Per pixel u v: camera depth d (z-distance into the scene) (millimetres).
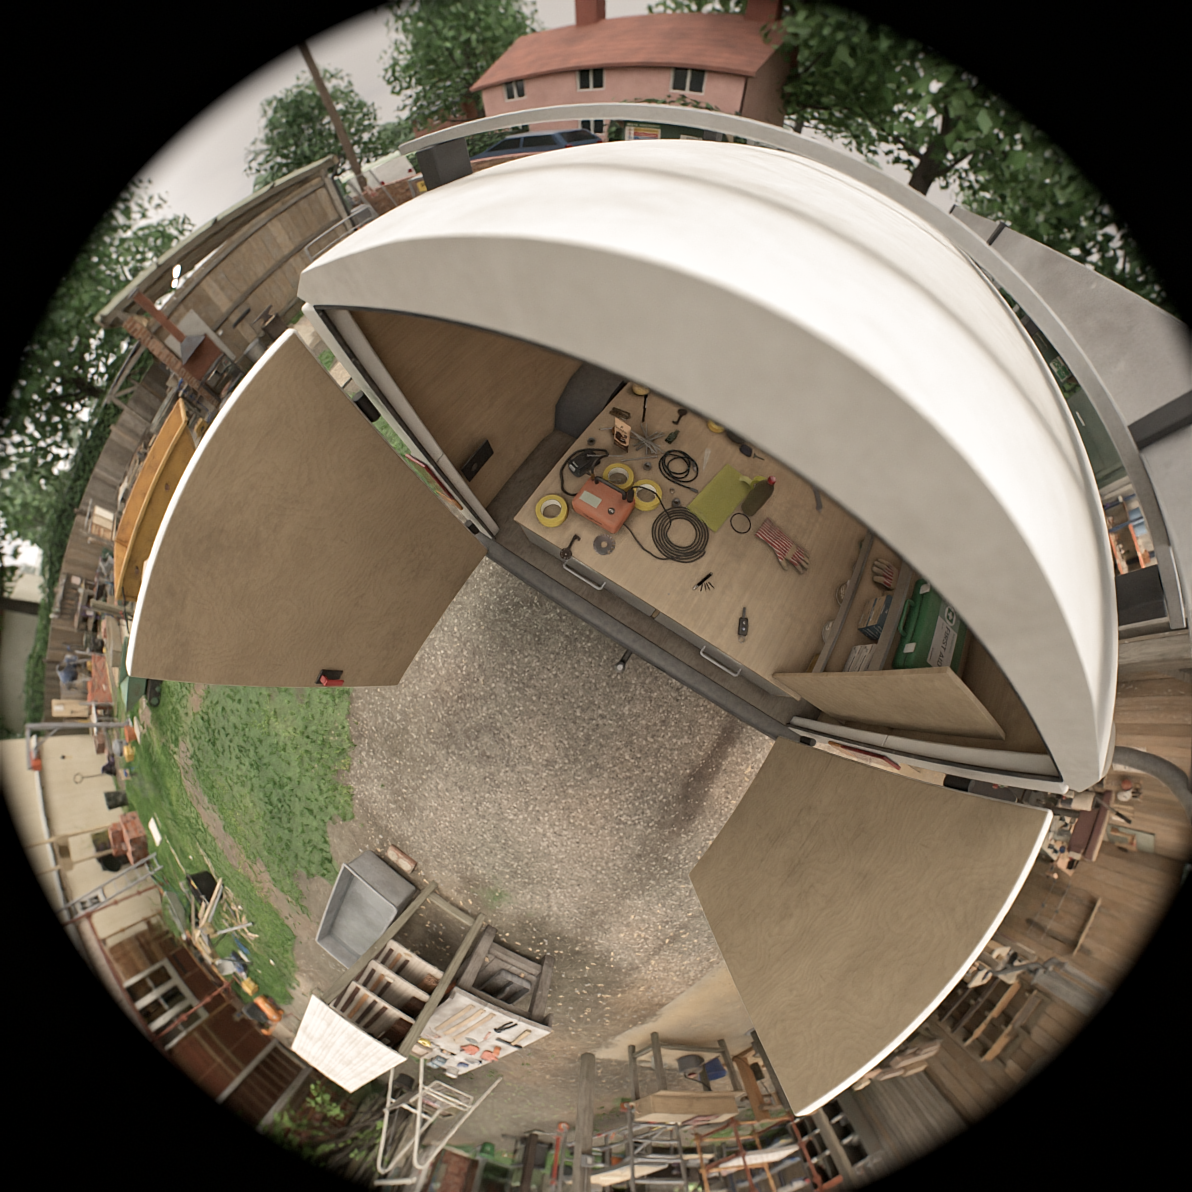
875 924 402
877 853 570
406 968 1009
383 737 1945
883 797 683
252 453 400
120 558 1304
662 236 148
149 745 1592
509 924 1708
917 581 744
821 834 818
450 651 2059
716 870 1181
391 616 1191
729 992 1537
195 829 1496
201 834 1509
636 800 1908
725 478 1412
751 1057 1192
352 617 980
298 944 1382
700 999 1529
